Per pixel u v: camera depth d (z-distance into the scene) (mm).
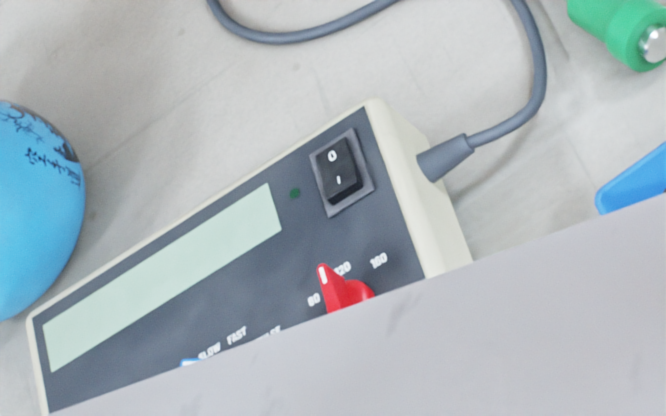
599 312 72
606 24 649
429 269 617
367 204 643
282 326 642
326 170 656
